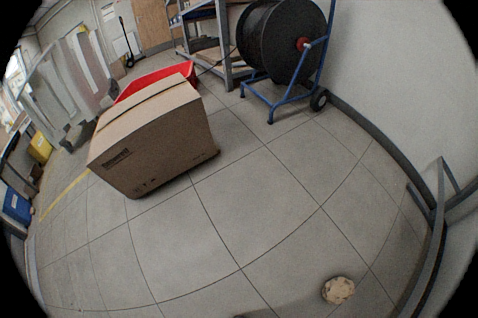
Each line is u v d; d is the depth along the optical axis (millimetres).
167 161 430
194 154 484
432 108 206
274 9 303
